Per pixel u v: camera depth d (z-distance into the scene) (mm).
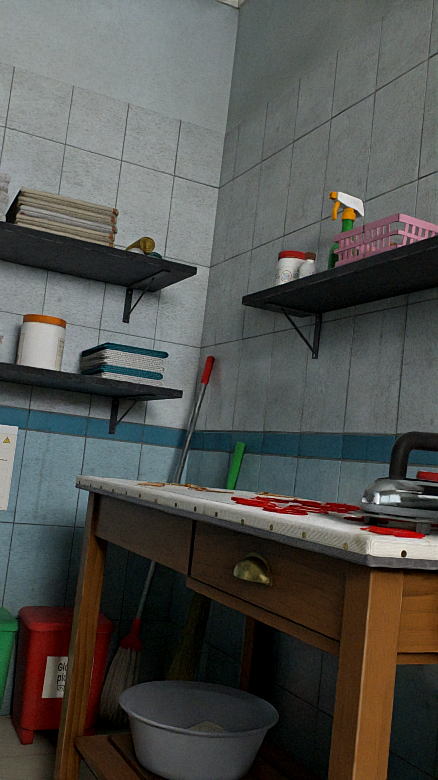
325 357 2057
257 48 2740
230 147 2821
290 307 2054
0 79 2524
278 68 2567
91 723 2284
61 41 2624
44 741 2263
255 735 1659
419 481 1069
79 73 2647
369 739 893
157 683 1910
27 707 2220
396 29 1982
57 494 2546
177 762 1621
